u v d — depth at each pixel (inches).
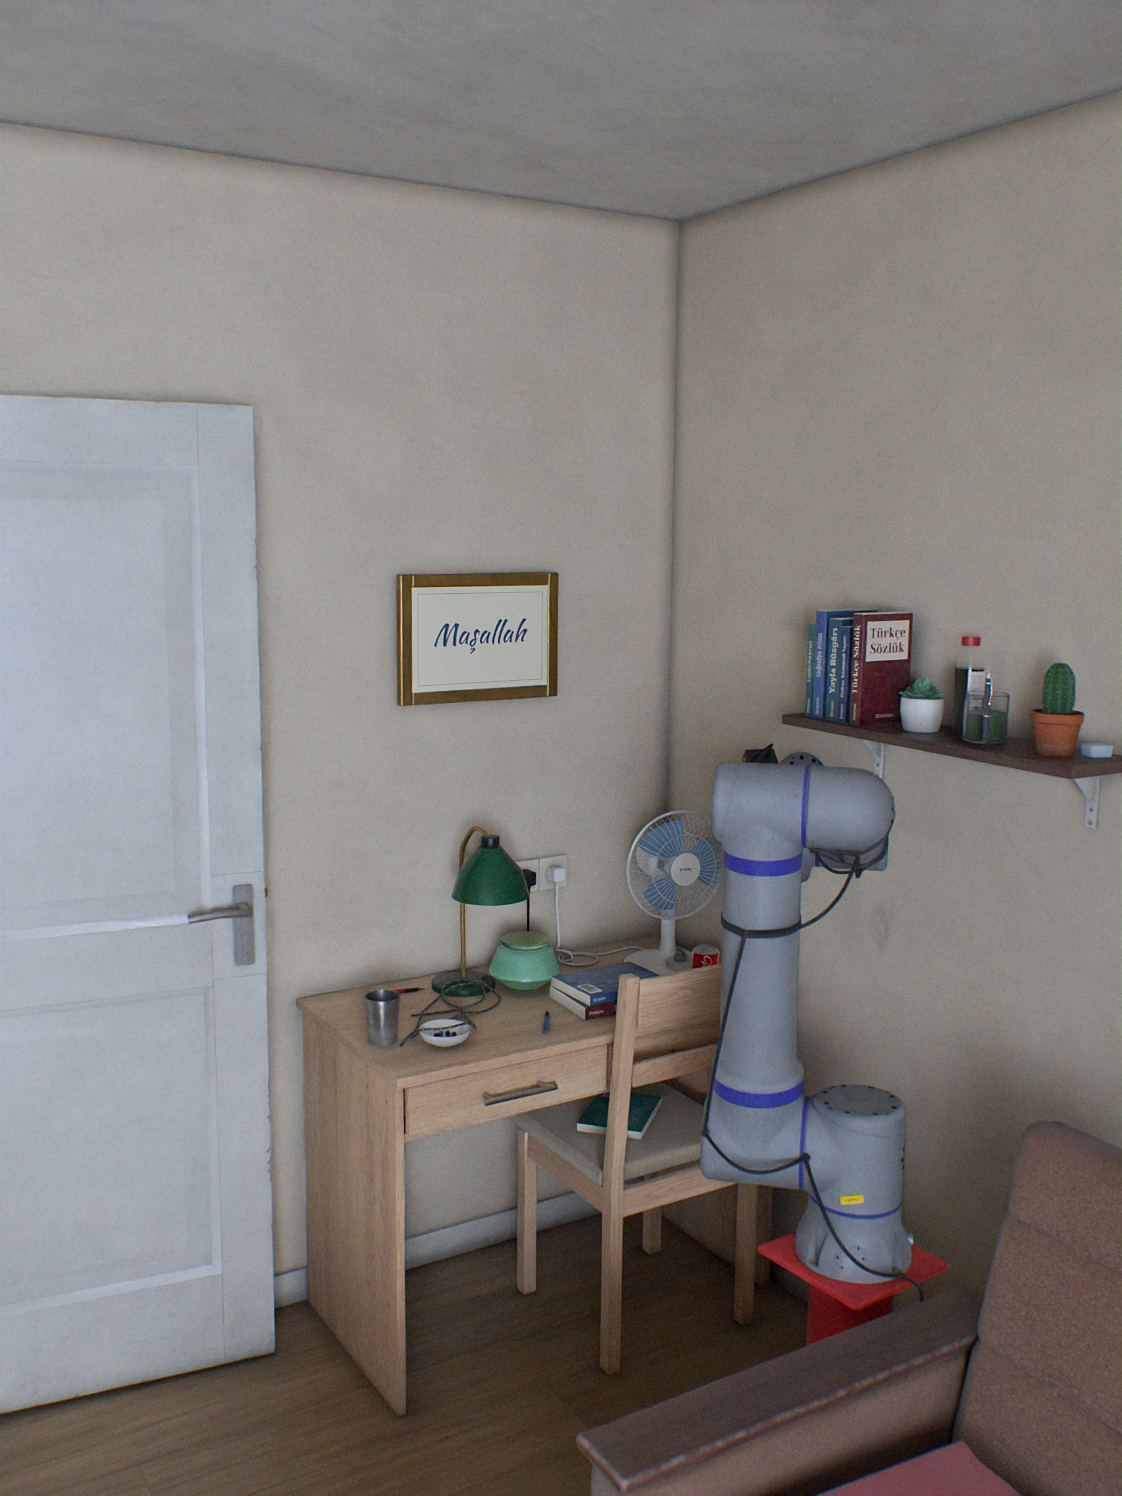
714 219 131.10
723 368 131.54
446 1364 120.26
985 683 99.36
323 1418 112.87
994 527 105.47
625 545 137.64
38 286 106.63
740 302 128.76
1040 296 100.42
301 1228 129.25
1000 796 106.83
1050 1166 81.49
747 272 127.62
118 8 80.38
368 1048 113.79
